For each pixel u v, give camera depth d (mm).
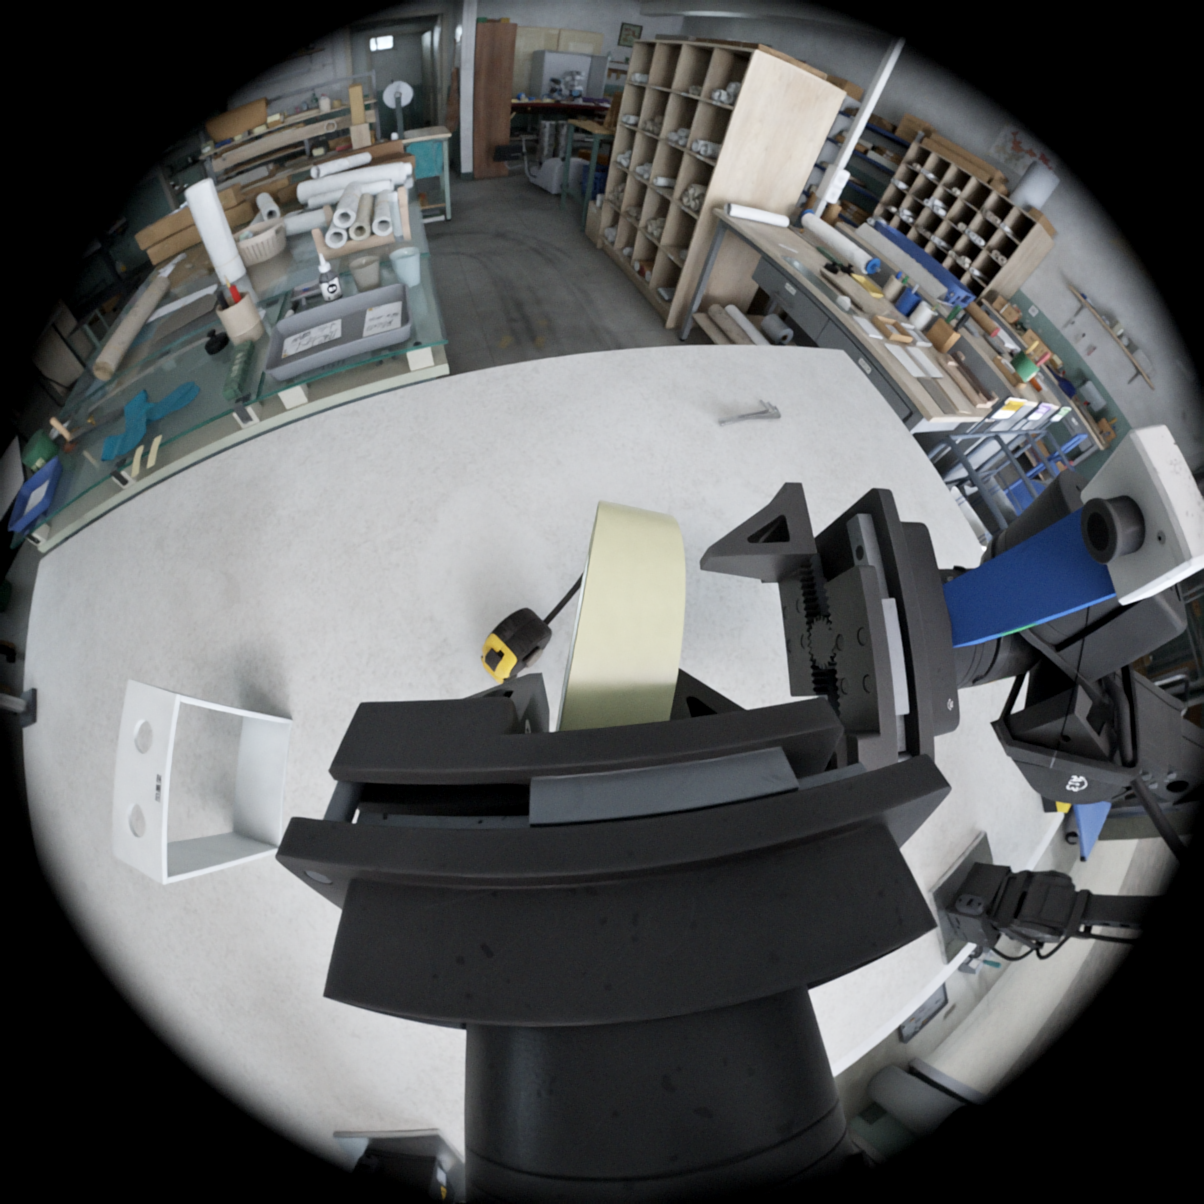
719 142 1208
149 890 232
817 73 715
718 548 153
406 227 781
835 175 1160
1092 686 95
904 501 636
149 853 148
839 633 138
